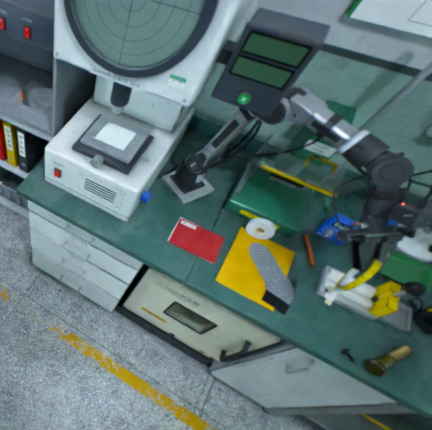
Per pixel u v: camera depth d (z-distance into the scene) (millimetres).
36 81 1442
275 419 1476
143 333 1683
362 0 774
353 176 1076
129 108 1069
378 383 825
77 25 740
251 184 1089
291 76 610
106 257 1226
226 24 580
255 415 1486
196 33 604
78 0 696
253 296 943
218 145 936
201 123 1246
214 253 1015
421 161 958
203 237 1045
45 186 1171
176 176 1145
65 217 1109
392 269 975
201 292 969
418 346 867
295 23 582
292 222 1011
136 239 1052
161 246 1037
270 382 1209
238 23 695
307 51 570
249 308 930
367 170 666
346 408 1079
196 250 1022
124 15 664
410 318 887
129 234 1062
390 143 969
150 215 1097
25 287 1826
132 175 968
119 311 1716
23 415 1511
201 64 650
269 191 1073
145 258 1017
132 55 717
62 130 1071
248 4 674
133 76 741
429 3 720
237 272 982
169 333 1523
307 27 575
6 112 1348
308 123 719
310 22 583
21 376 1595
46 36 969
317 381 1025
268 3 895
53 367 1612
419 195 1024
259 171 1116
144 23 654
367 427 1267
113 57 746
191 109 1106
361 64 877
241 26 786
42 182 1180
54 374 1596
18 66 1501
